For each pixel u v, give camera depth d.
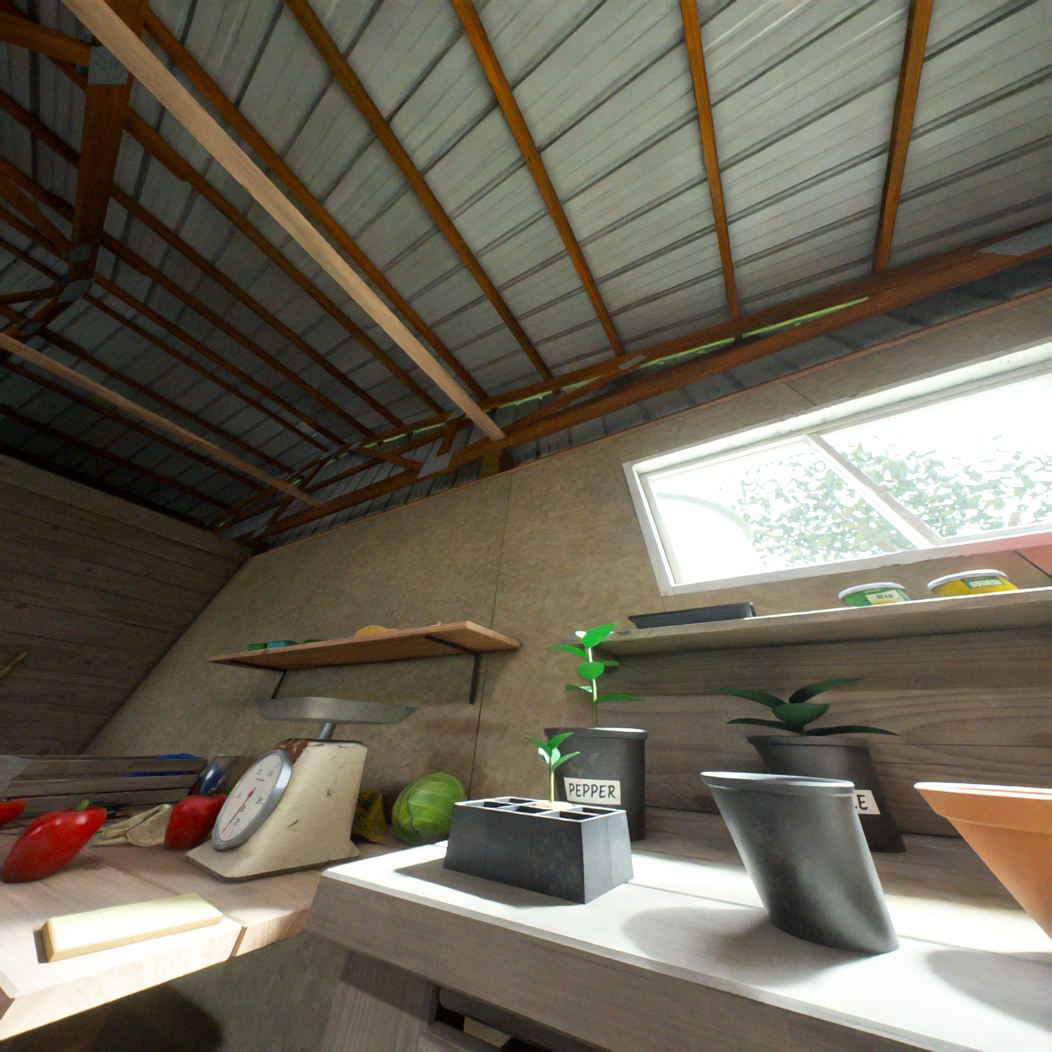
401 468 3.275
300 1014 0.688
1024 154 1.261
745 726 0.664
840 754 0.453
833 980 0.167
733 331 1.846
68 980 0.288
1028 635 0.579
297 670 1.489
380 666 1.273
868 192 1.437
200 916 0.376
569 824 0.272
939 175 1.350
